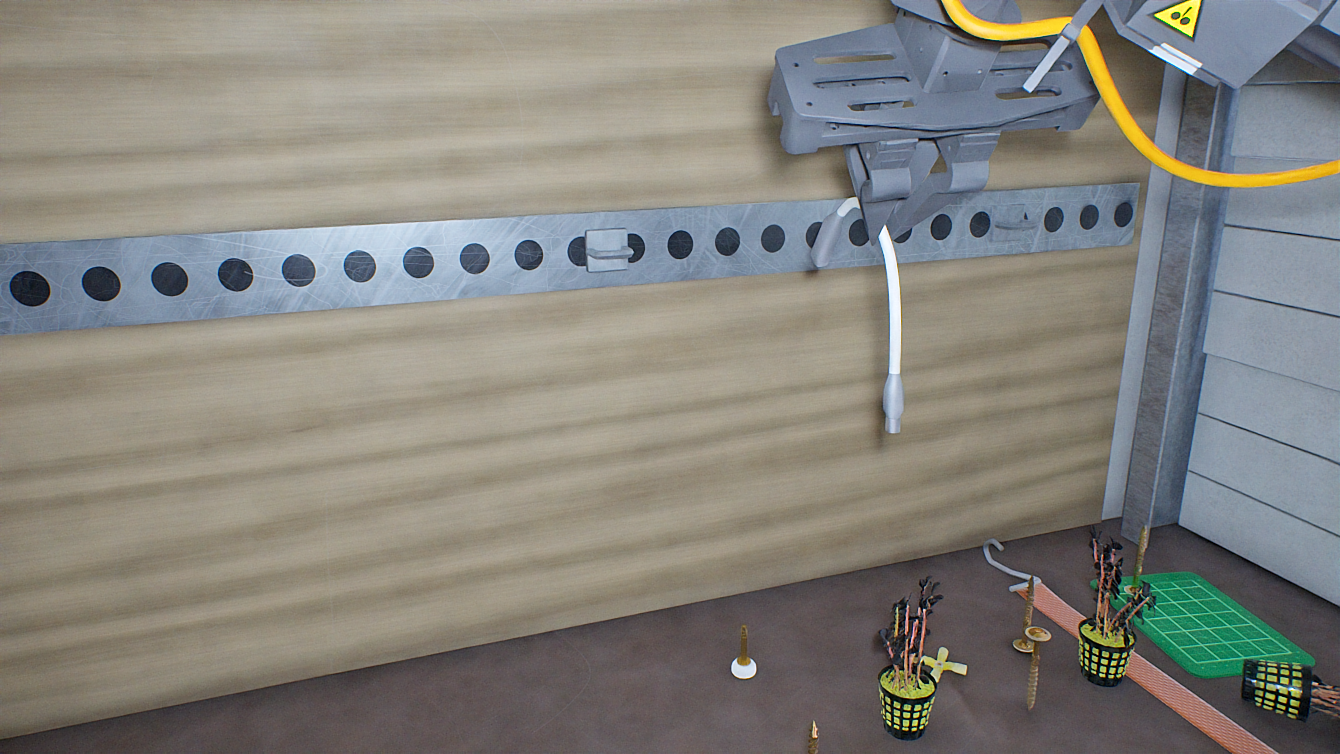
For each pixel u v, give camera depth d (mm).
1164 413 1030
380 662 877
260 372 765
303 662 851
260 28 695
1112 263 1033
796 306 915
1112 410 1097
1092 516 1137
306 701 827
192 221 717
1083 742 757
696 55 810
